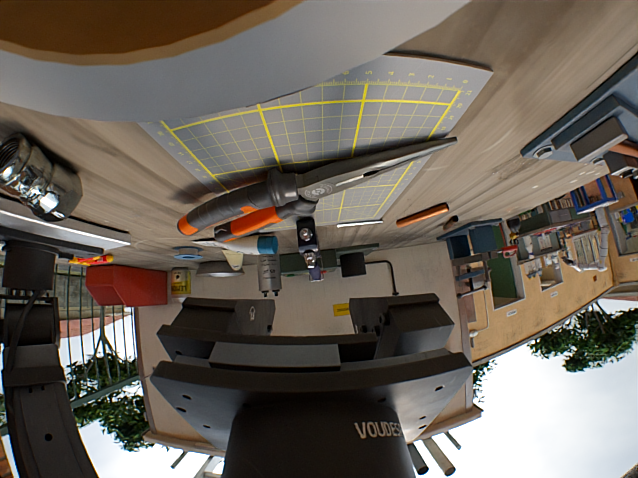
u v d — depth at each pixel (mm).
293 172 139
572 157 132
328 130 109
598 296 3117
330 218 268
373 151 133
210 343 58
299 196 156
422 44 63
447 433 602
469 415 524
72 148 72
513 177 197
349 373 51
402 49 65
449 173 180
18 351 72
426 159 147
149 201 156
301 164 139
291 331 631
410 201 249
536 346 7013
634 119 56
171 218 202
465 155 149
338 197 204
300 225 244
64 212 80
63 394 89
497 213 374
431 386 51
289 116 95
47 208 68
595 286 3206
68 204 81
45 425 56
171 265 531
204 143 101
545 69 62
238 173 138
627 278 2861
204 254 421
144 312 624
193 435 508
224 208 142
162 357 584
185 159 110
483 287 549
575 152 94
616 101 53
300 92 81
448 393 55
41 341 102
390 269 687
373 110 96
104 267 418
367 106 93
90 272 412
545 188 242
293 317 643
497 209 340
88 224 160
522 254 2054
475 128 115
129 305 451
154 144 95
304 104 88
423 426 68
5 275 89
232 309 76
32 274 114
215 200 144
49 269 139
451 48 63
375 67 71
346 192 194
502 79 74
